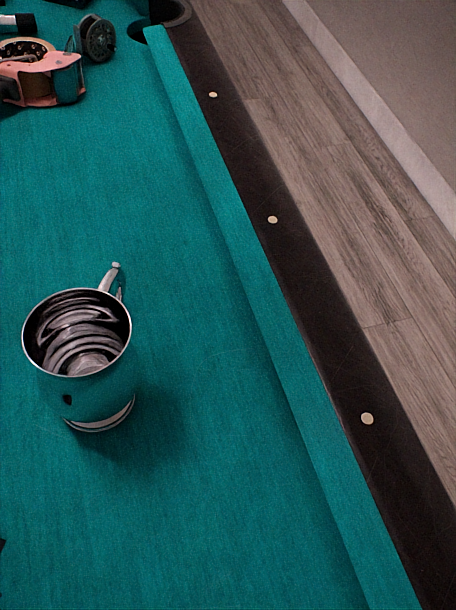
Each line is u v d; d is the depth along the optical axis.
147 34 0.925
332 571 0.475
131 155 0.788
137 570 0.460
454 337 1.583
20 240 0.668
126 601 0.445
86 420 0.482
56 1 1.031
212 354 0.597
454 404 1.446
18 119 0.811
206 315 0.629
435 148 1.862
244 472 0.521
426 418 1.412
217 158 0.742
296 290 0.614
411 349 1.541
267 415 0.560
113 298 0.468
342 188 1.939
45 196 0.719
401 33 1.920
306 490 0.517
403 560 0.450
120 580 0.454
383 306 1.627
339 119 2.201
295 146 2.061
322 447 0.502
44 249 0.663
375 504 0.475
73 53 0.827
